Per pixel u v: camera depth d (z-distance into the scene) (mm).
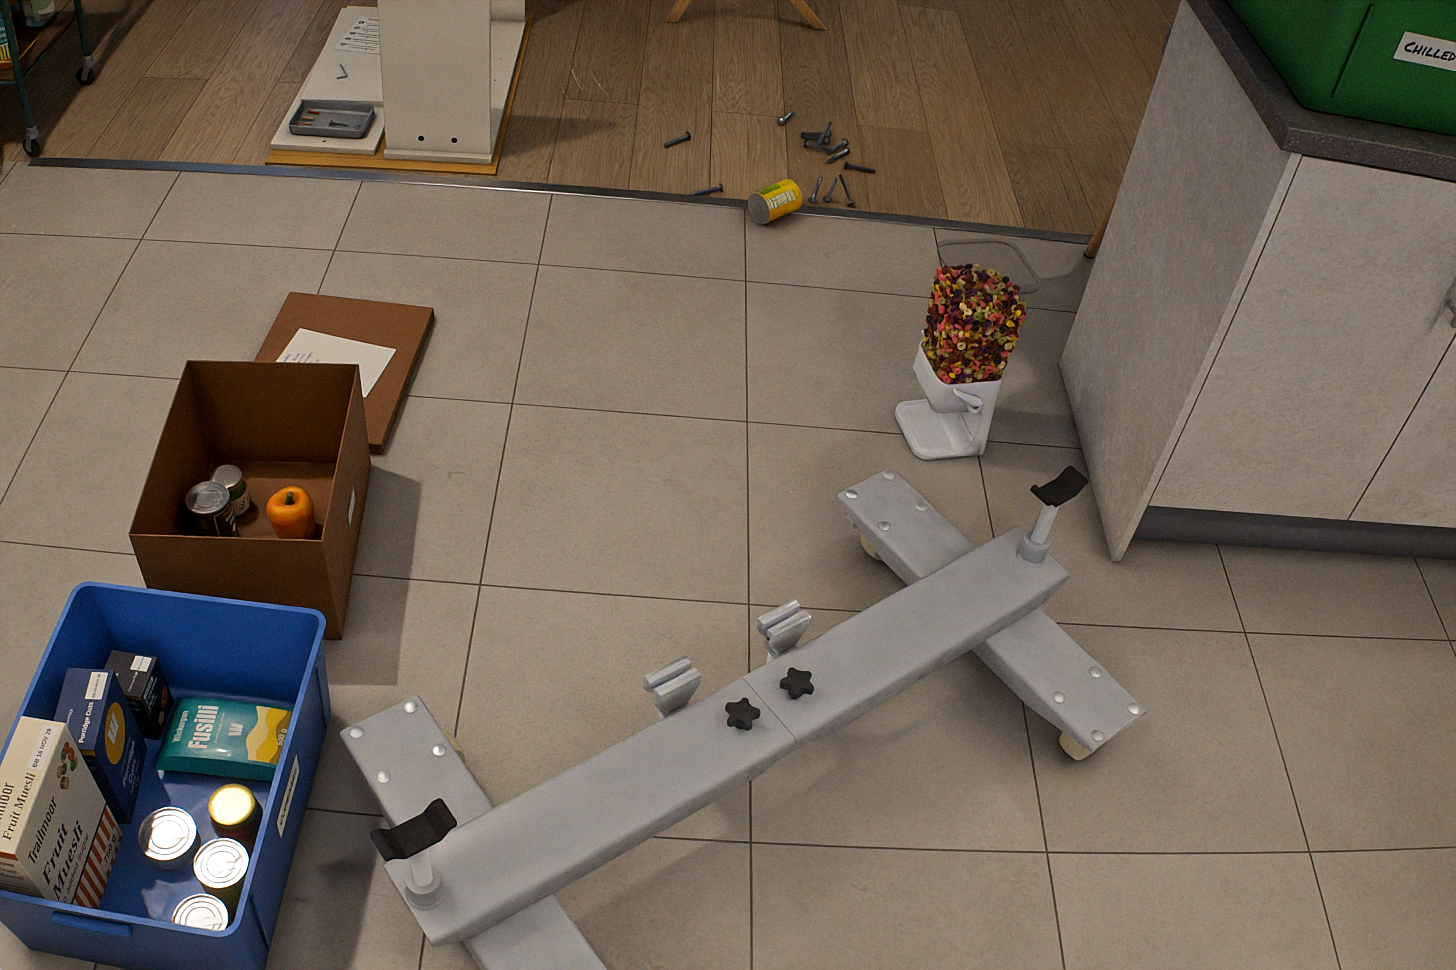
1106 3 4144
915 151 3273
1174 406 2079
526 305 2665
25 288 2555
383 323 2540
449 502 2256
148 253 2674
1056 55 3793
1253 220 1818
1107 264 2443
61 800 1514
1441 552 2394
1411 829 1948
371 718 1752
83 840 1585
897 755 1978
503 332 2596
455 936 1508
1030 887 1832
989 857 1863
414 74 2863
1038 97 3575
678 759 1703
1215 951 1774
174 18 3459
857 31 3745
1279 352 1960
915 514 2139
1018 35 3862
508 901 1535
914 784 1943
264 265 2679
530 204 2927
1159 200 2191
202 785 1800
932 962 1735
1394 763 2042
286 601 1945
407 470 2299
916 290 2841
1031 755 2000
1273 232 1799
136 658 1808
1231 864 1883
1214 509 2217
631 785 1668
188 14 3481
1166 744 2037
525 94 3284
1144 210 2261
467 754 1900
